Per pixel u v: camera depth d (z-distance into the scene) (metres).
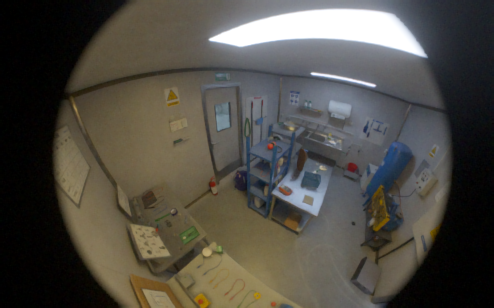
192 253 1.307
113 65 0.430
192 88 1.603
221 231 1.908
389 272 0.780
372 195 1.929
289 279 1.248
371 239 1.294
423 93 0.557
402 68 0.371
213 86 1.863
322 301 0.914
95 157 0.814
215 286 0.728
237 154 3.160
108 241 0.451
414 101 1.175
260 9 0.257
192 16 0.260
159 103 1.314
